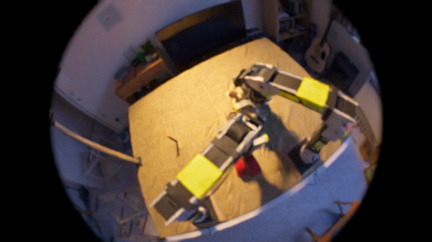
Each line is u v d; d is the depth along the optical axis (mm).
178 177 280
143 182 755
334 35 1104
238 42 1525
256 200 589
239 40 1443
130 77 1140
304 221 964
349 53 1020
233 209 594
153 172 770
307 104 286
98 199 785
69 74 812
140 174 782
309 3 1056
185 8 1052
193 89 959
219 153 312
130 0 704
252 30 1497
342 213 744
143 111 995
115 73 1246
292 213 1054
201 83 965
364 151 919
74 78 902
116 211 1434
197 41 1267
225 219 572
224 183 662
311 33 1406
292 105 745
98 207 749
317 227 863
